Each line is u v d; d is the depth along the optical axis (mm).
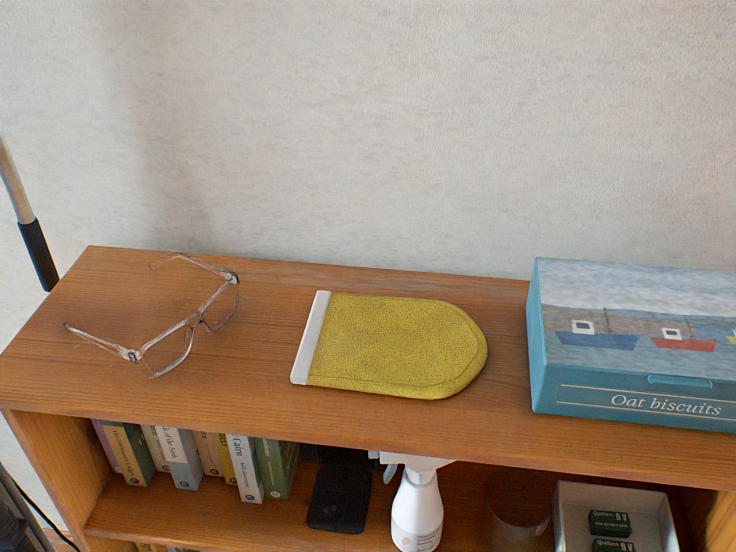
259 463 786
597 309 604
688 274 642
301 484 850
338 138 701
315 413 602
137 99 707
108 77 695
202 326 695
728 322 588
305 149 716
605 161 674
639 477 556
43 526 1382
